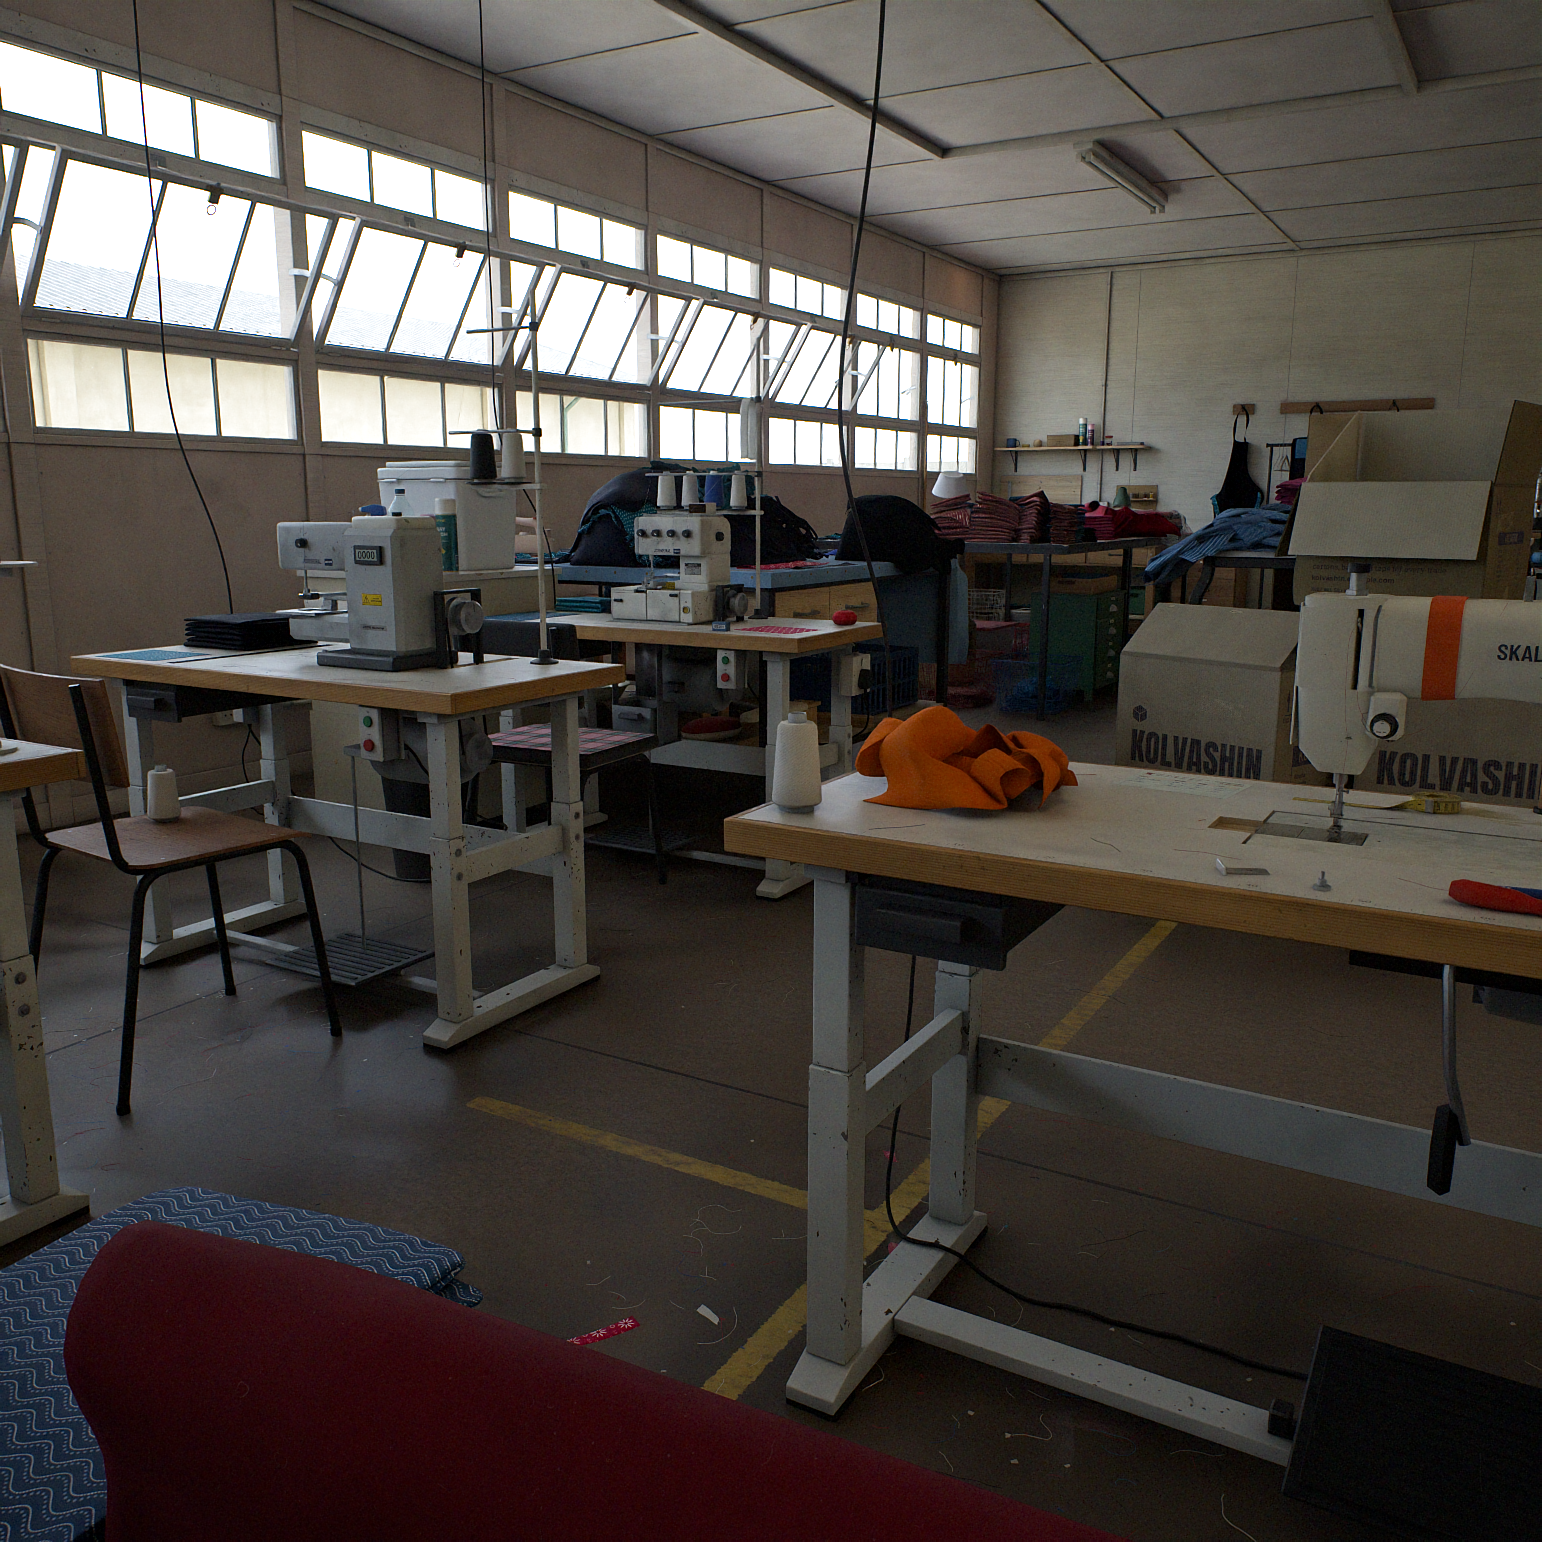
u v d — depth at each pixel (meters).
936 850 1.404
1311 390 10.290
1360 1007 2.980
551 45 5.643
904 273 9.812
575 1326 1.823
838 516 9.312
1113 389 11.047
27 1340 0.714
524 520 5.238
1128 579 7.987
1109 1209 2.127
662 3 5.049
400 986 3.096
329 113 5.271
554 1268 1.960
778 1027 2.859
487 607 4.364
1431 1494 1.405
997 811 1.573
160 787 2.745
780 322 7.828
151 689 3.028
